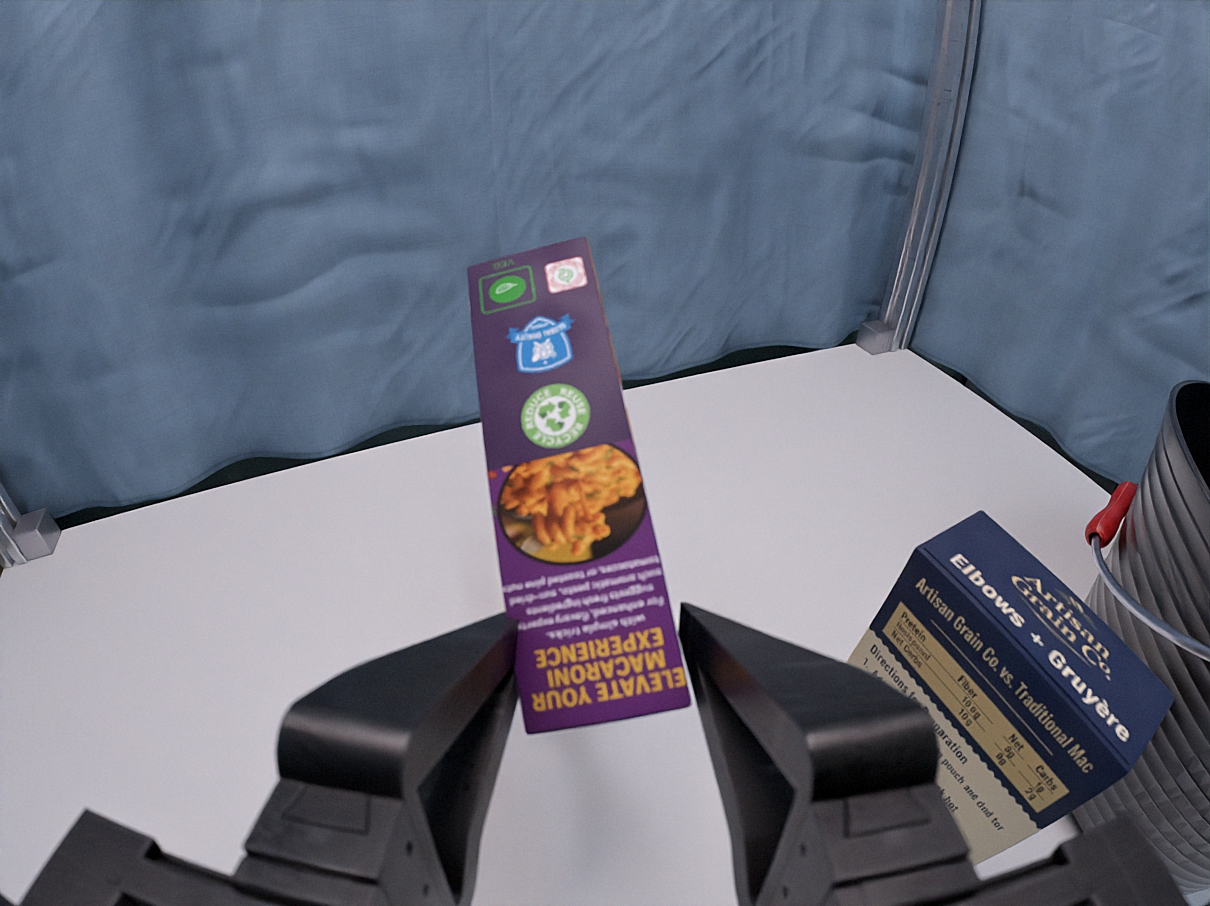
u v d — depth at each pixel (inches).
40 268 12.47
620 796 11.56
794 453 21.83
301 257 16.87
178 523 17.92
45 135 10.34
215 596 15.46
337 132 15.52
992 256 23.85
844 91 21.00
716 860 10.30
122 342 15.40
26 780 9.12
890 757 2.44
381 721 2.63
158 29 10.71
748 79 19.61
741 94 19.85
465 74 15.88
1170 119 12.73
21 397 14.52
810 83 20.74
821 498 19.72
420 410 22.65
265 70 12.91
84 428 16.10
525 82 17.23
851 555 17.49
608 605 4.75
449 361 21.46
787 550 17.72
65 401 15.23
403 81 15.01
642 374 26.02
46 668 12.19
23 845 7.60
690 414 23.90
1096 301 19.41
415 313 20.02
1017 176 20.99
